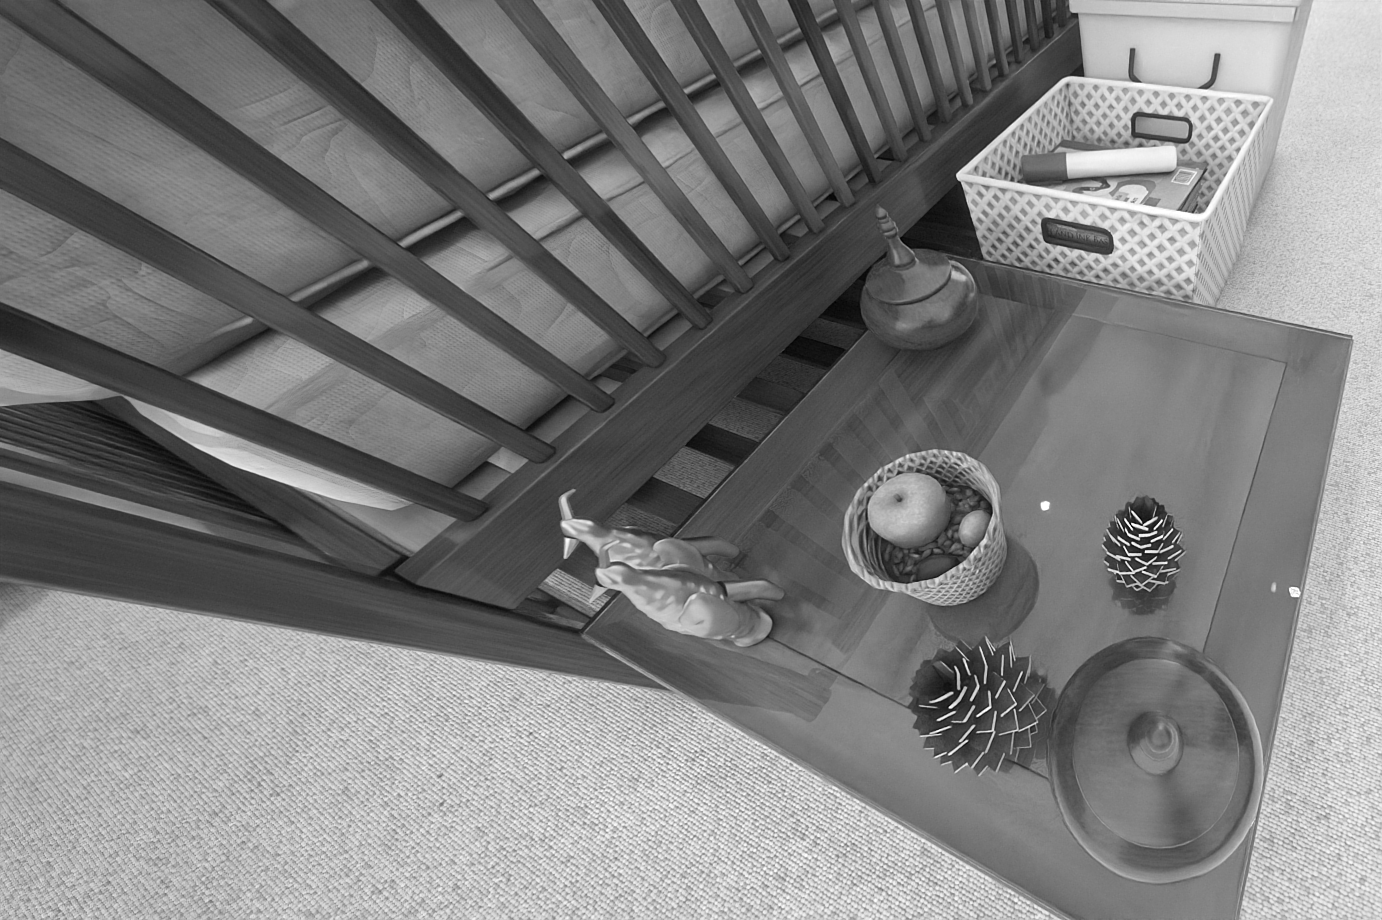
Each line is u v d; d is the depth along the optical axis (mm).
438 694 609
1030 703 337
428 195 354
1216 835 272
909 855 490
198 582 277
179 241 251
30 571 236
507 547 398
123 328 271
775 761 543
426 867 511
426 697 608
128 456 403
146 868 527
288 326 285
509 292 389
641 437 463
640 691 595
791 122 545
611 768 550
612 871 498
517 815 531
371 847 524
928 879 478
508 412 407
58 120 238
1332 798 493
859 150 599
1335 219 1033
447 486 366
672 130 473
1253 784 288
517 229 357
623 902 484
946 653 291
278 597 303
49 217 244
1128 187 748
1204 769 273
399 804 545
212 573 280
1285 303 900
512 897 492
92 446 389
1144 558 366
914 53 666
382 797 549
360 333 337
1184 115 837
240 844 533
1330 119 1276
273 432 291
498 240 352
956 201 964
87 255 256
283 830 538
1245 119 805
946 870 481
